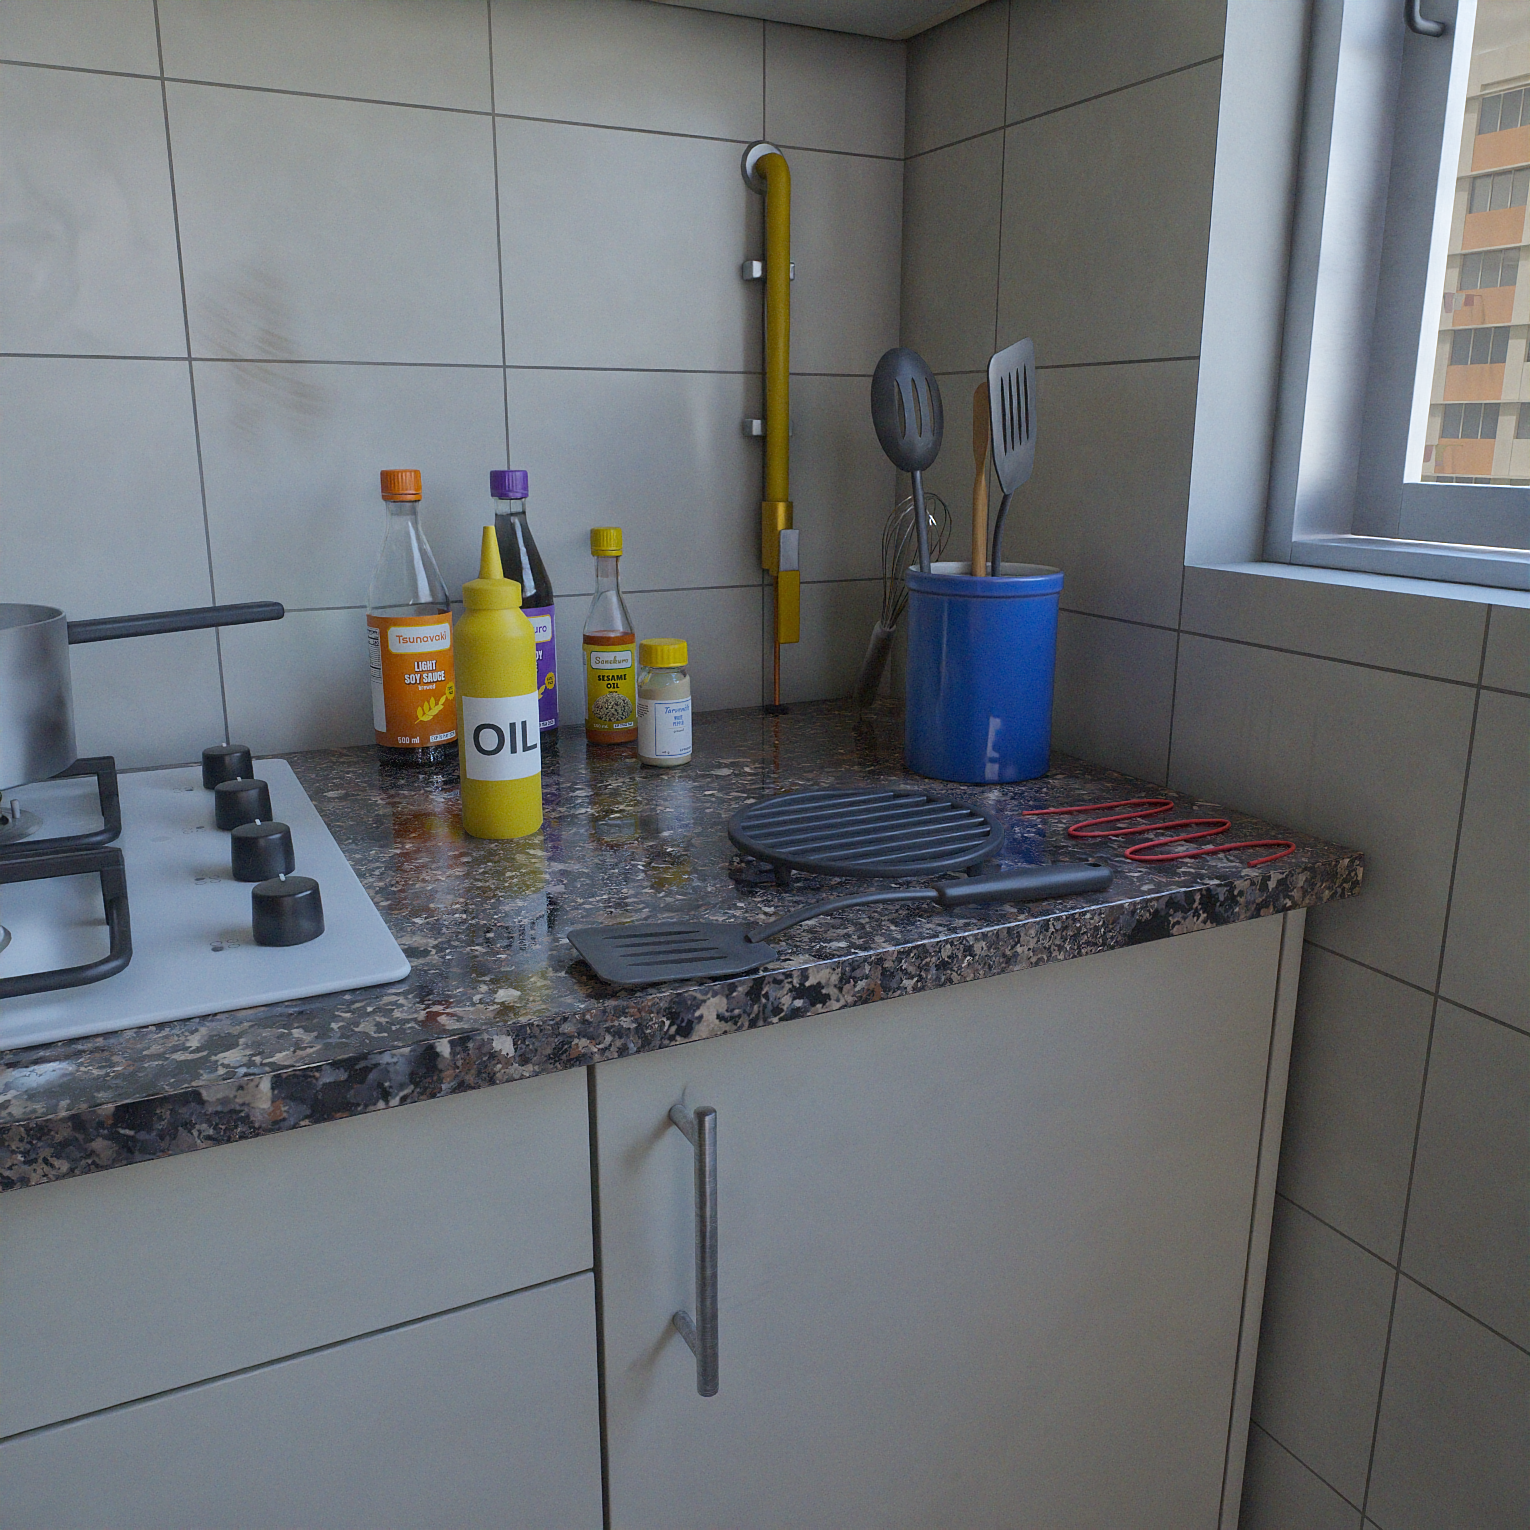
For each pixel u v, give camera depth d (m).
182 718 1.075
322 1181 0.625
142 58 0.963
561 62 1.096
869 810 0.903
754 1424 0.782
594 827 0.909
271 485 1.067
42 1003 0.613
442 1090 0.599
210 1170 0.599
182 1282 0.605
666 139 1.150
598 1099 0.684
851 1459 0.824
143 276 0.994
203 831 0.876
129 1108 0.538
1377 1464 0.916
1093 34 1.012
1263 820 0.931
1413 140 0.935
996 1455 0.885
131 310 0.995
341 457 1.087
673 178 1.161
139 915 0.724
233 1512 0.642
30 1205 0.567
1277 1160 0.953
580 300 1.147
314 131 1.025
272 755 1.107
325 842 0.854
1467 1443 0.848
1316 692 0.892
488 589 0.846
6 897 0.751
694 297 1.193
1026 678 1.007
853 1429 0.819
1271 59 0.922
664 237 1.169
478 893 0.778
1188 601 0.989
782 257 1.181
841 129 1.222
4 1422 0.582
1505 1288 0.812
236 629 1.079
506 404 1.138
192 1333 0.612
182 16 0.968
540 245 1.122
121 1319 0.596
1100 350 1.044
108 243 0.979
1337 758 0.882
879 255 1.268
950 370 1.227
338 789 1.003
